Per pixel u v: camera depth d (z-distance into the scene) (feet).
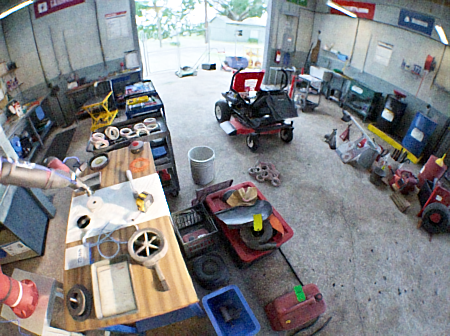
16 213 3.761
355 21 10.805
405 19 6.859
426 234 5.299
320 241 5.618
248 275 4.891
